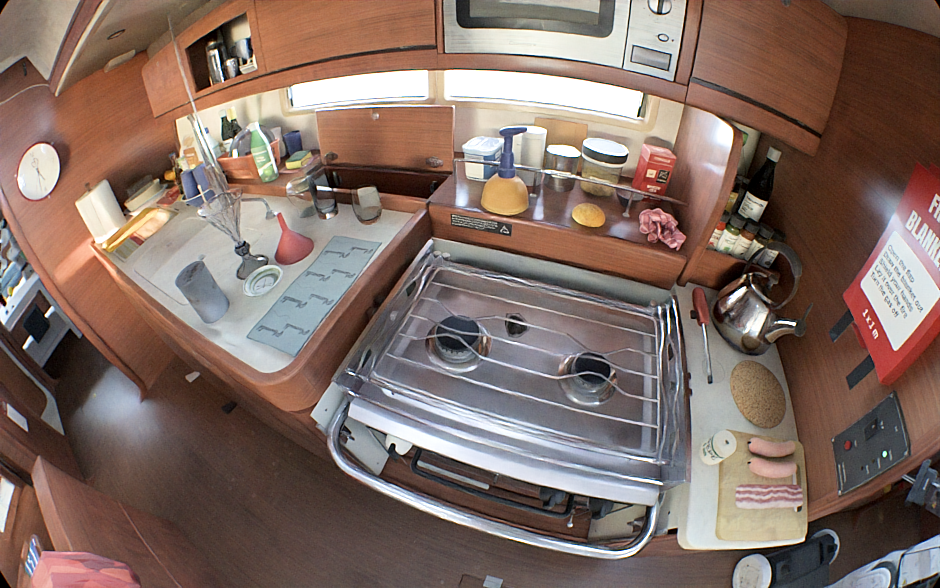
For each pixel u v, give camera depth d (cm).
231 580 68.6
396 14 52.9
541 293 68.2
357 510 99.8
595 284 73.0
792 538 22.3
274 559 80.2
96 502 39.6
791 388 41.7
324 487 105.1
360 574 81.8
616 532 51.3
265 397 44.9
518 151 80.2
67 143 52.6
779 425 37.7
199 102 84.3
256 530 87.3
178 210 91.2
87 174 70.0
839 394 27.9
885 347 17.9
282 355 46.6
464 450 45.0
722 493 31.4
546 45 50.5
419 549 90.6
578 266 71.0
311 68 67.1
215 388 132.8
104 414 105.6
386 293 64.4
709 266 60.1
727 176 44.8
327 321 49.3
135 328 115.4
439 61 59.2
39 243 50.1
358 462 64.9
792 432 36.0
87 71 42.6
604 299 62.2
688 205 62.2
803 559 47.9
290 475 106.9
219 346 45.1
